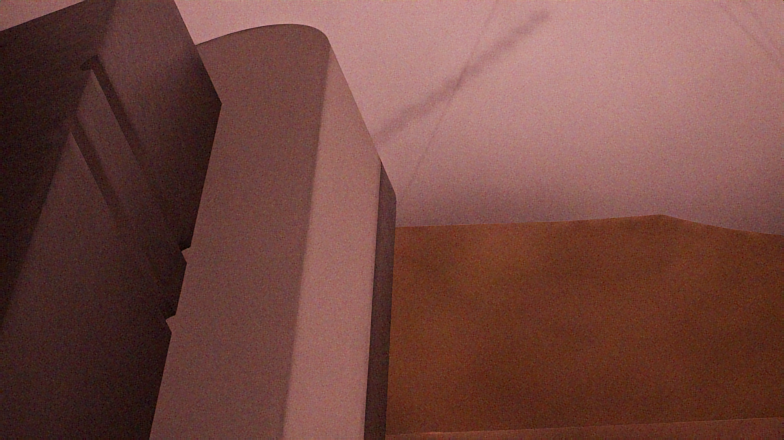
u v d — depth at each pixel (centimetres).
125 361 5.7
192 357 6.0
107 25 6.5
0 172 5.8
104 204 5.9
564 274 9.4
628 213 10.9
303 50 7.6
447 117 10.7
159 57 6.9
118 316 5.7
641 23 10.6
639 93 10.7
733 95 10.8
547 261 9.4
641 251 9.4
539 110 10.7
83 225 5.7
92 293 5.6
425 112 10.7
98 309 5.6
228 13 10.5
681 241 9.4
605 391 8.9
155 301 6.1
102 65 6.3
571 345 9.1
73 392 5.2
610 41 10.7
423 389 9.0
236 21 10.5
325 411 5.9
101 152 6.0
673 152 10.8
